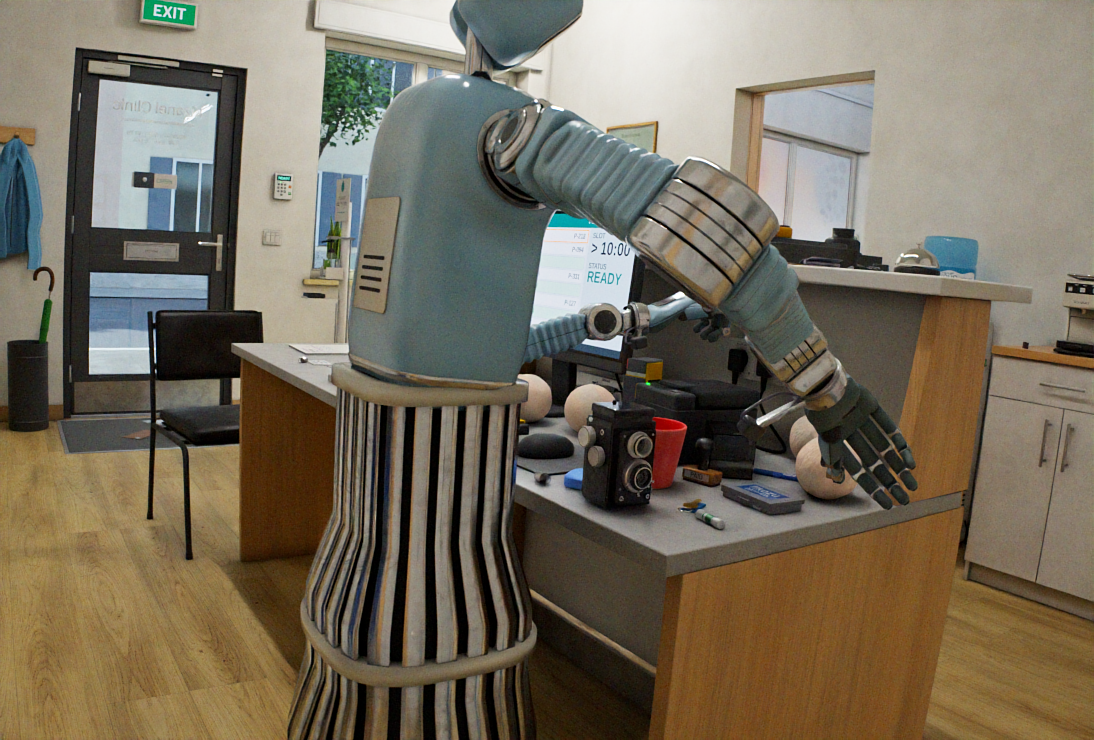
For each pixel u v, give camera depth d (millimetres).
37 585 2410
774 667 1169
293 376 2180
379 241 1028
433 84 985
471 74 1064
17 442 4033
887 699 1372
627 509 1193
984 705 2102
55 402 4593
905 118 3771
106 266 4708
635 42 5360
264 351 2587
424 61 5777
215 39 4813
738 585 1095
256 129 5042
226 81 4943
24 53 4227
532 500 1254
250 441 2774
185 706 1867
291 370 2244
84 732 1697
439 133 953
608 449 1170
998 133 3389
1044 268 3245
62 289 4537
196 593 2511
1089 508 2672
